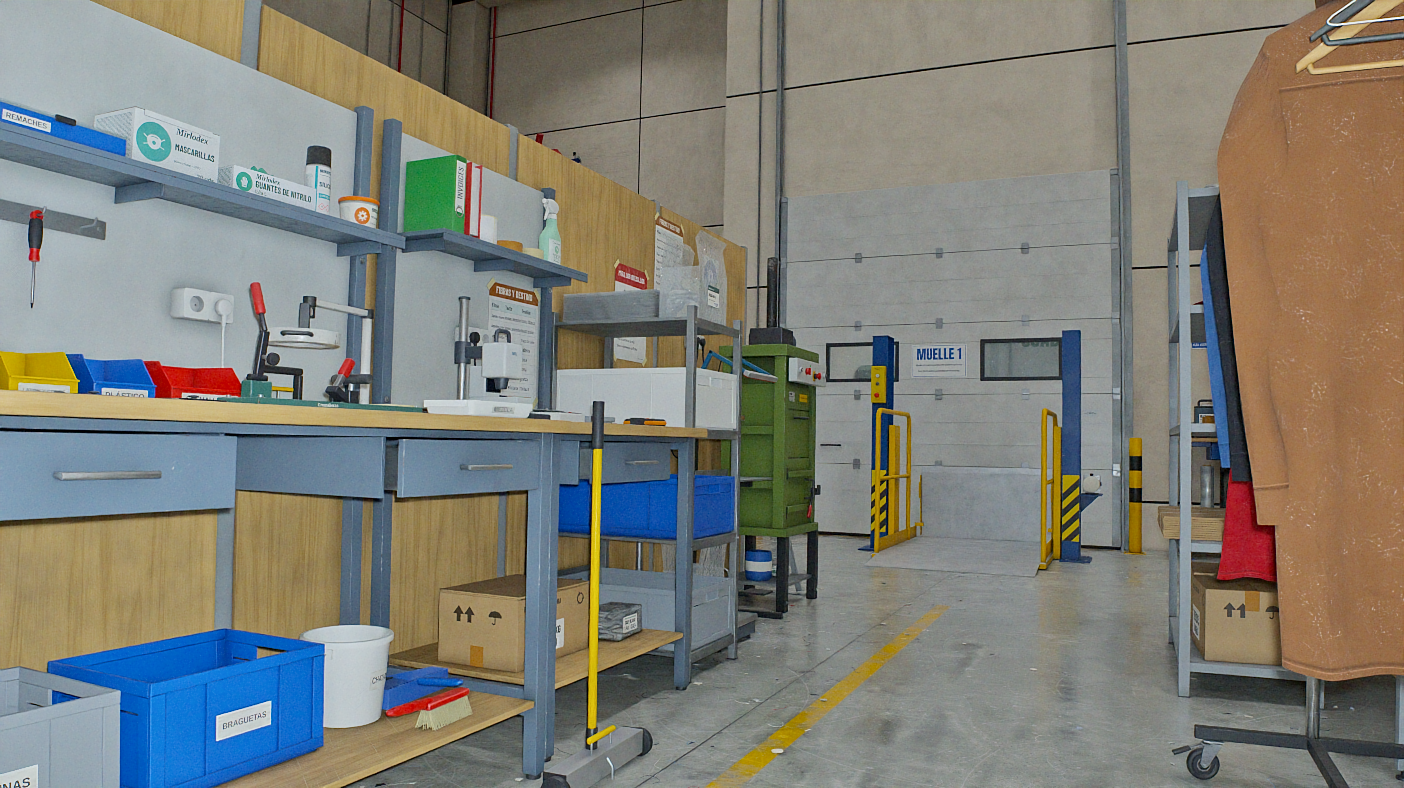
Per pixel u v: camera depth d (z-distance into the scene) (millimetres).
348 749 1925
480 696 2364
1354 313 1268
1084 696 3196
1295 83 1304
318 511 2609
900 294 8767
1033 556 6943
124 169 1840
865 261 8922
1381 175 1256
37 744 1390
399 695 2258
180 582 2213
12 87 1820
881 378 7702
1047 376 8184
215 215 2266
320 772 1784
